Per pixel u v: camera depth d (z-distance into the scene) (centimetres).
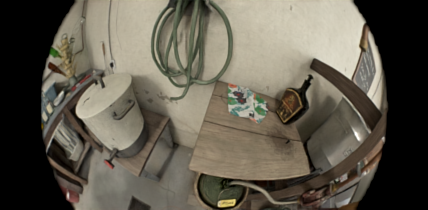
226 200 42.2
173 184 73.7
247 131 29.3
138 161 43.6
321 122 53.4
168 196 62.6
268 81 46.0
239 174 18.7
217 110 33.2
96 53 42.3
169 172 82.0
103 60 48.3
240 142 25.4
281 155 23.6
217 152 22.2
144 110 73.9
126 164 38.7
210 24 33.6
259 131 29.6
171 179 77.0
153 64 49.7
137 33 36.5
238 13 28.4
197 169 18.3
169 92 61.7
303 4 14.7
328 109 44.2
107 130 25.2
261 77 45.5
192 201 61.6
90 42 31.7
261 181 84.1
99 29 26.5
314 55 29.1
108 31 30.0
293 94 29.7
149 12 28.8
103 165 52.6
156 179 65.5
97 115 19.4
